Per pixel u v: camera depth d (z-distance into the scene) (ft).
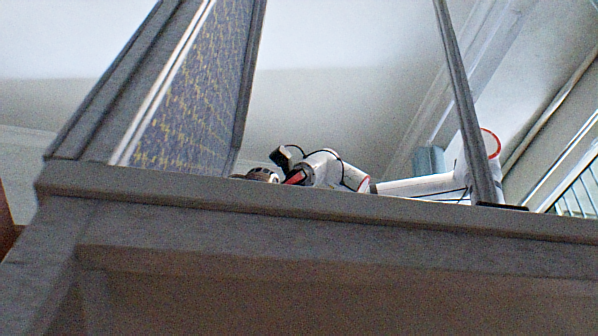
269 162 10.928
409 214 1.263
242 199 1.140
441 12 2.473
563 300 1.666
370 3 8.488
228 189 1.149
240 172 10.674
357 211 1.218
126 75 1.332
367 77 9.591
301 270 1.124
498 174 4.060
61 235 0.974
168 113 2.131
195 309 1.434
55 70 8.706
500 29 7.922
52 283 0.903
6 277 0.886
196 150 3.214
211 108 3.461
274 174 3.405
